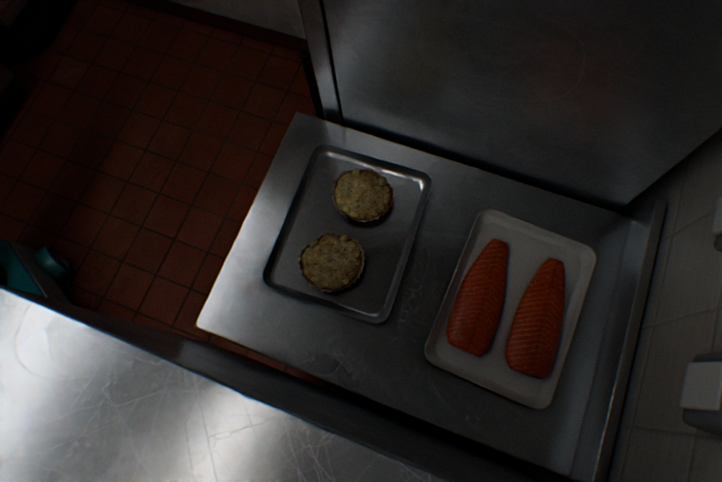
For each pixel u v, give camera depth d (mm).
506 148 857
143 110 2066
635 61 577
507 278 866
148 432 393
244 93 2062
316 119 991
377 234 906
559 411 795
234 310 879
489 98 746
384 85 819
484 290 838
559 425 788
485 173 933
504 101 739
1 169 2017
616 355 747
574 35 576
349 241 877
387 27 685
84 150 2022
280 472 378
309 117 993
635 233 842
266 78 2079
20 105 2112
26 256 1702
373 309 863
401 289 873
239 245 917
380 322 837
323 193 938
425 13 633
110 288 1828
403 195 927
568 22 562
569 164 829
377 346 844
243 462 382
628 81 610
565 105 695
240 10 1990
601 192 872
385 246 898
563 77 646
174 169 1969
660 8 503
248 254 910
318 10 712
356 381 828
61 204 1950
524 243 883
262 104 2039
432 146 948
